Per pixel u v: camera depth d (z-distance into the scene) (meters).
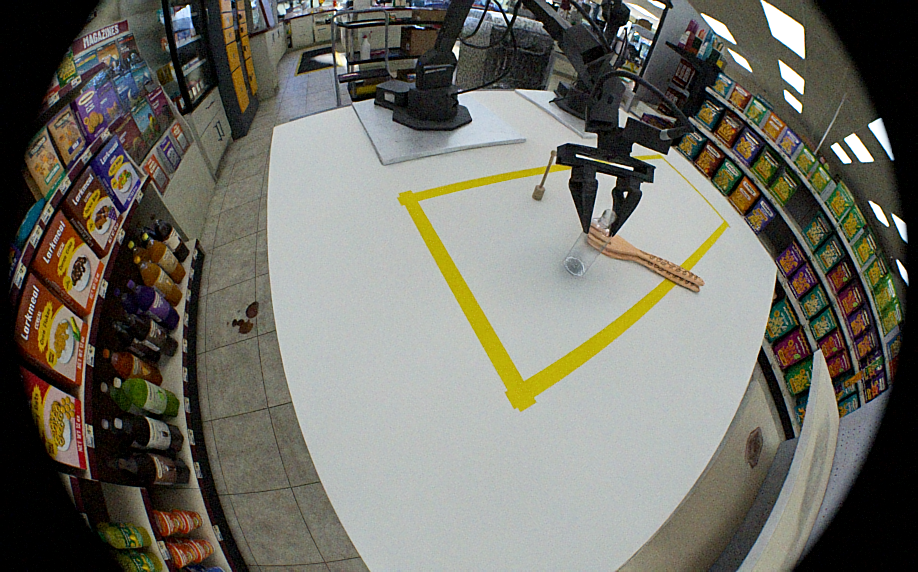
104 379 0.351
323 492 0.671
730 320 0.406
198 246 1.063
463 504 0.225
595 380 0.322
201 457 0.569
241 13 1.224
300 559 0.480
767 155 0.839
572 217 0.498
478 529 0.208
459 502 0.226
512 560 0.184
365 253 0.395
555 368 0.328
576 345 0.349
